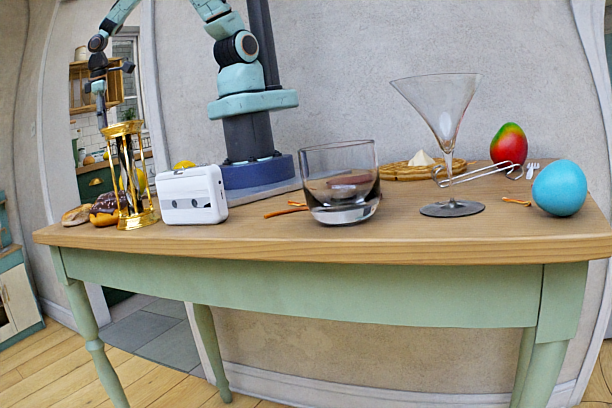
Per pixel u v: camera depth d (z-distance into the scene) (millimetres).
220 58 799
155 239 550
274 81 900
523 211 401
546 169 351
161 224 633
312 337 1200
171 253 540
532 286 366
